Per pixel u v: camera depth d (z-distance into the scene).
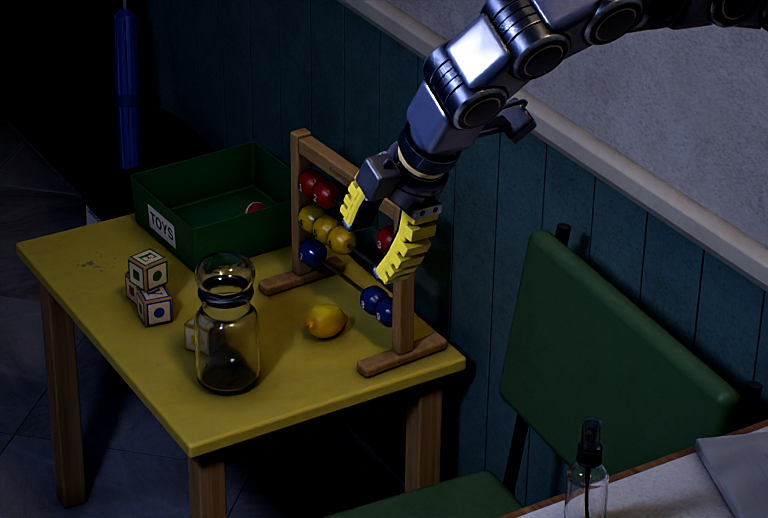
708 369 2.180
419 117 1.343
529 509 1.819
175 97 3.667
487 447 2.908
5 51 4.544
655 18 1.320
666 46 2.291
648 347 2.246
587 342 2.358
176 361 2.813
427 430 2.891
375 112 2.965
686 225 2.308
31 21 4.344
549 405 2.446
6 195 4.335
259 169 3.264
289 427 2.763
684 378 2.189
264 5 3.223
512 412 2.814
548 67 1.300
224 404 2.717
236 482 3.399
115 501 3.348
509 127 1.423
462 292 2.859
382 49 2.896
